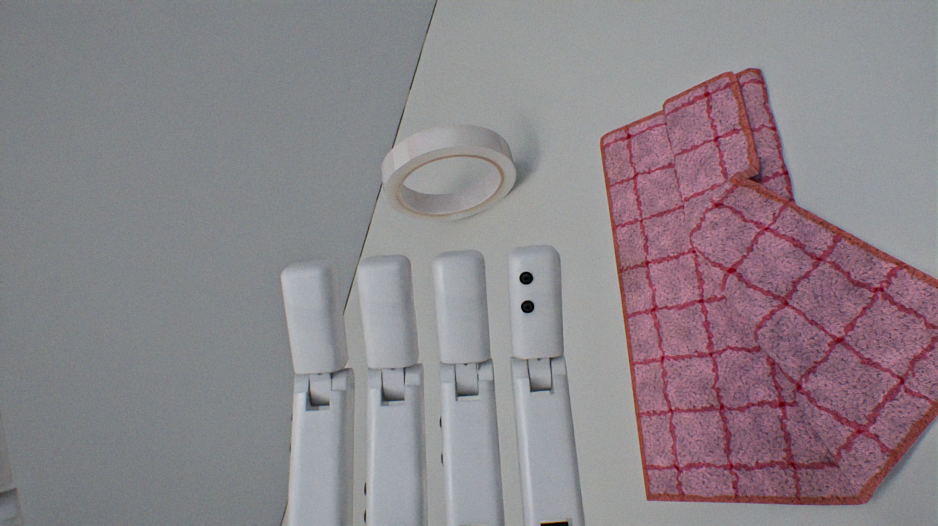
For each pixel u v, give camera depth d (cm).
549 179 43.5
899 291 26.9
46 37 37.9
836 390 26.8
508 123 47.7
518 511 39.4
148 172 43.7
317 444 14.9
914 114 28.3
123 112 41.8
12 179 38.2
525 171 45.3
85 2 38.9
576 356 38.7
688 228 32.9
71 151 40.1
